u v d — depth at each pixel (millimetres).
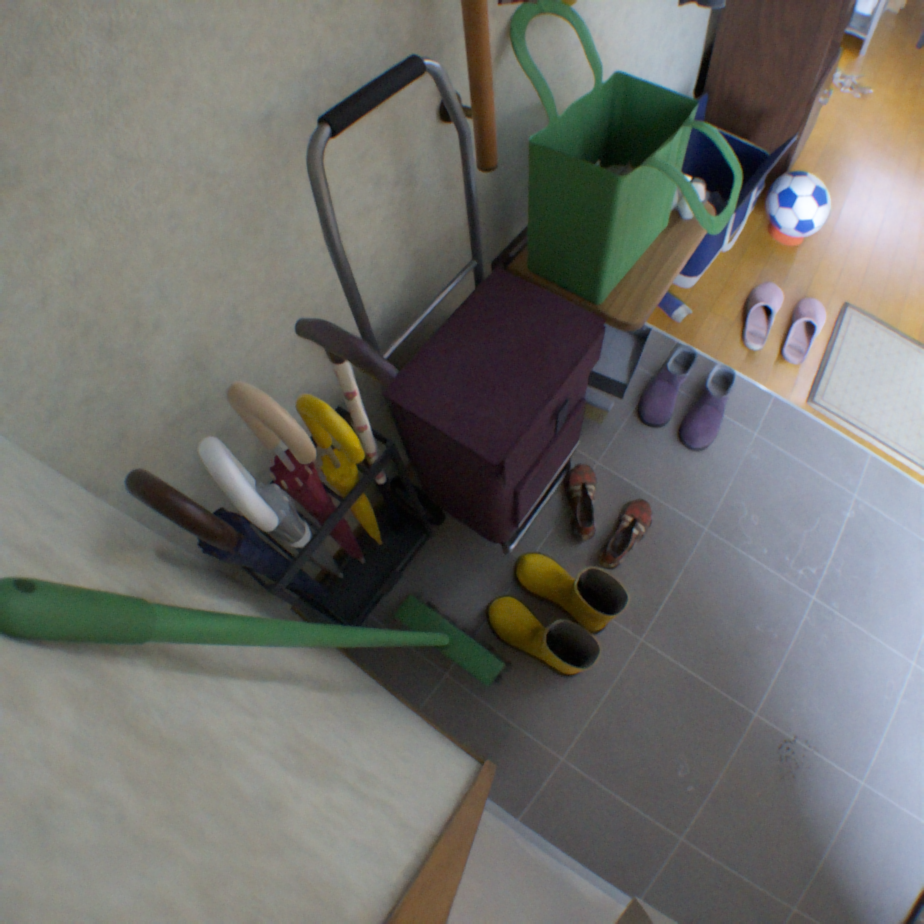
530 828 986
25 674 184
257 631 384
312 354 804
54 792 140
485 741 1072
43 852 114
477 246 846
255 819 227
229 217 553
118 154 412
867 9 1950
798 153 1613
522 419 778
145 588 441
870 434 1244
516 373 812
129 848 144
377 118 640
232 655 472
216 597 657
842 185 1662
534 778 1029
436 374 826
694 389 1366
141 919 119
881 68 2039
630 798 988
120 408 565
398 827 354
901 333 1362
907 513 1153
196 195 504
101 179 413
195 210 513
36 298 420
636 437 1327
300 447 486
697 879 897
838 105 1892
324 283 741
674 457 1293
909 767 913
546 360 816
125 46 359
